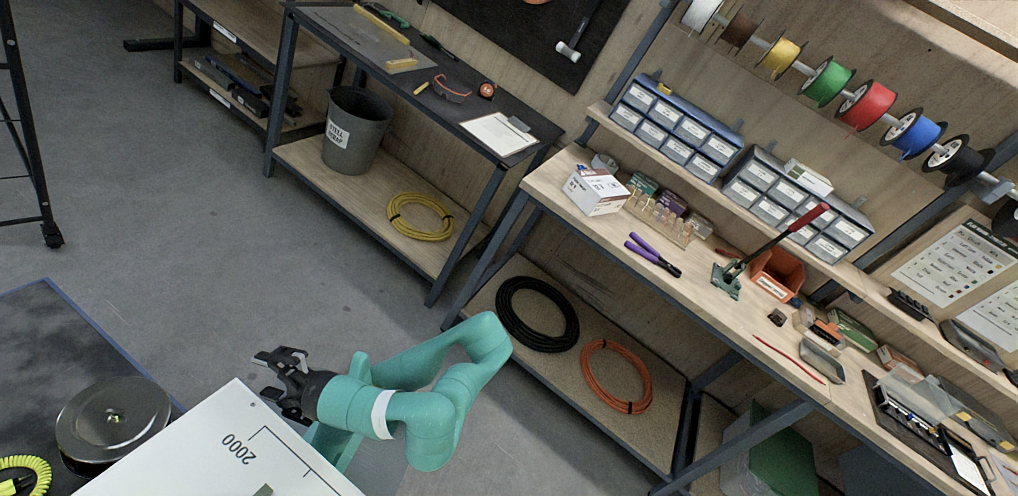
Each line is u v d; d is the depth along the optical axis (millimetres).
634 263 1552
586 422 2152
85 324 1003
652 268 1553
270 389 787
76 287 1635
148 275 1777
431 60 2101
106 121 2243
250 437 707
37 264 1636
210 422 699
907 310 1650
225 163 2376
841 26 1583
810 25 1620
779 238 1504
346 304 2064
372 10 2257
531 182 1631
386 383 1033
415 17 2310
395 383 1017
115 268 1743
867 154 1638
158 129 2350
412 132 2602
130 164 2119
